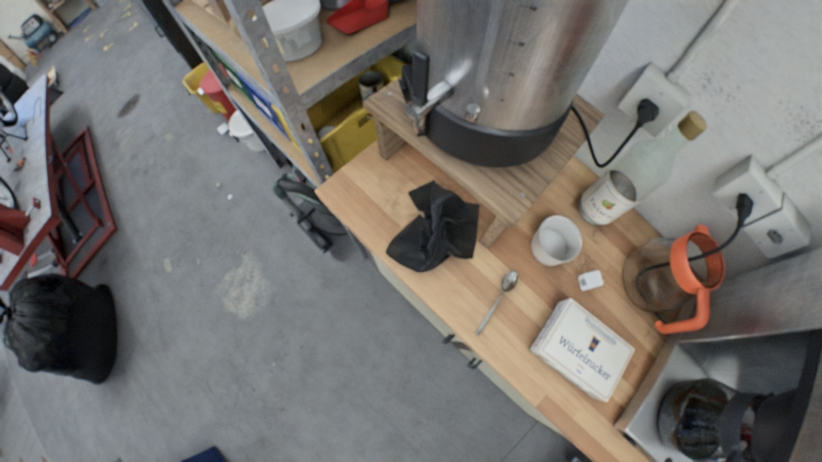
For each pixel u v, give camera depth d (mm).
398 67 812
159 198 1595
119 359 1256
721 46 260
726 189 350
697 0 246
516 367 496
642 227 580
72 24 2913
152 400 1191
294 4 477
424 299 542
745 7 201
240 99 1026
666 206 523
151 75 2043
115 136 1815
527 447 1134
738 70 260
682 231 522
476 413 1199
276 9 475
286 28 447
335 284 1407
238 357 1287
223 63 893
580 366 444
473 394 1228
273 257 1456
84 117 1948
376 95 489
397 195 612
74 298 1040
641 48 363
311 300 1382
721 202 371
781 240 303
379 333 1329
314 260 1448
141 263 1451
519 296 539
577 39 223
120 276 1423
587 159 626
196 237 1500
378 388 1246
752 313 310
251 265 1443
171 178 1642
